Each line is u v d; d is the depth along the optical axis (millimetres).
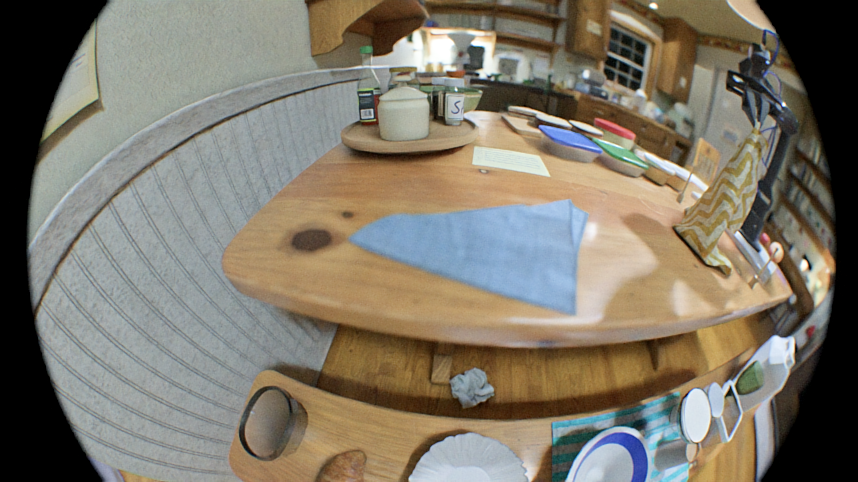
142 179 151
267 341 508
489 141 483
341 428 305
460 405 698
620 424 263
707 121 1040
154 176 176
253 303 464
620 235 241
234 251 213
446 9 1574
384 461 268
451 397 722
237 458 201
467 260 207
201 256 306
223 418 287
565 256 202
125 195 122
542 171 369
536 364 800
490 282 189
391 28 802
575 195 311
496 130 568
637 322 150
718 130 916
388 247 217
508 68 1726
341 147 457
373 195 295
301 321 685
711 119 972
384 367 806
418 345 882
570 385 711
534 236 228
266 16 274
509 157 409
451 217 236
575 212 272
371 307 172
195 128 234
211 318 325
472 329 166
